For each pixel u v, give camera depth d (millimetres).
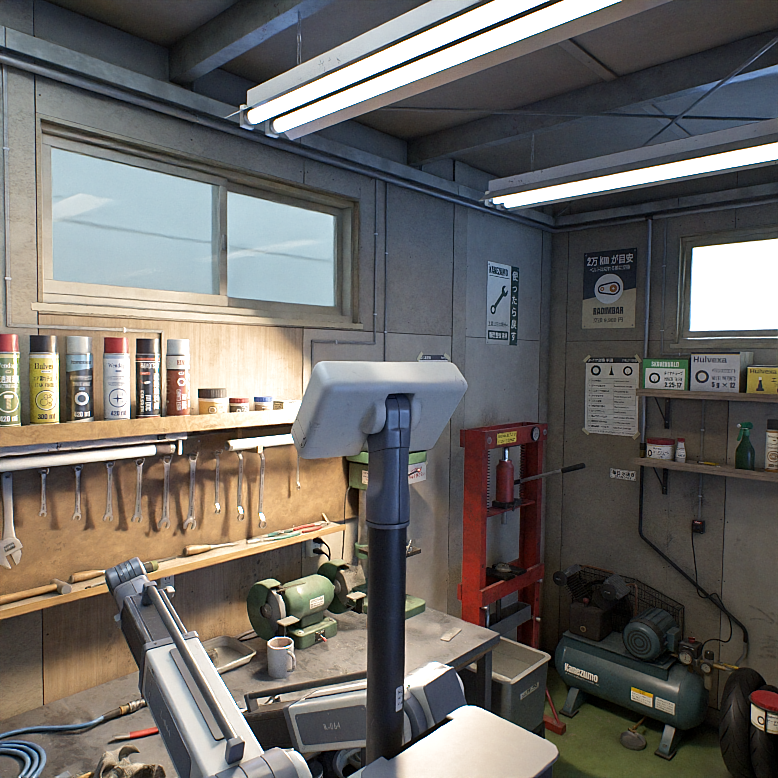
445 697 1012
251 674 1909
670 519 3234
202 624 2085
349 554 2565
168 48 1916
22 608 1553
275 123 1642
